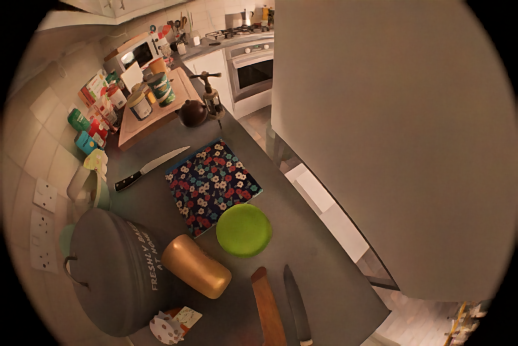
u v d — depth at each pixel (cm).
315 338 16.3
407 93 12.7
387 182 23.6
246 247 14.7
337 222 91.7
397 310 61.8
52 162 14.8
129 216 28.8
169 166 35.6
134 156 37.9
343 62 19.2
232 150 37.3
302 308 20.0
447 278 9.2
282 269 24.5
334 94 25.3
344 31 14.8
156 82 34.7
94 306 6.9
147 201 31.0
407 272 22.6
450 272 8.8
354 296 20.2
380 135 20.9
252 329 18.3
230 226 15.9
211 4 83.9
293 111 40.2
